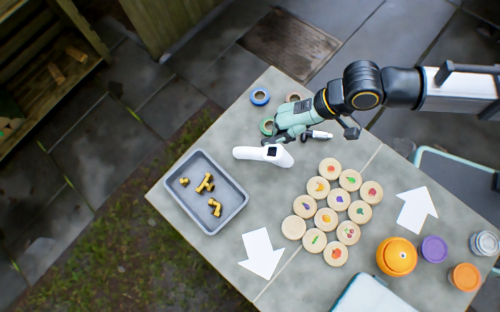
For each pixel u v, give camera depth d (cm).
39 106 196.5
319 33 202.8
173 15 188.5
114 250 168.9
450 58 186.3
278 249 82.9
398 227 81.1
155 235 169.4
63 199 182.9
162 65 207.8
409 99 51.3
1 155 186.5
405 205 82.7
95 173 186.3
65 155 193.3
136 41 218.4
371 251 80.0
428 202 82.2
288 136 64.0
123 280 162.8
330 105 56.2
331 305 76.7
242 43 206.2
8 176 193.3
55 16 223.6
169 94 199.0
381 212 83.0
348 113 55.9
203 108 192.7
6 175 193.7
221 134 96.0
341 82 56.7
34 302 163.4
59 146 196.2
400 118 176.4
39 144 198.5
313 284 78.9
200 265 161.5
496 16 193.9
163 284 160.1
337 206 83.2
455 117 172.8
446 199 82.0
